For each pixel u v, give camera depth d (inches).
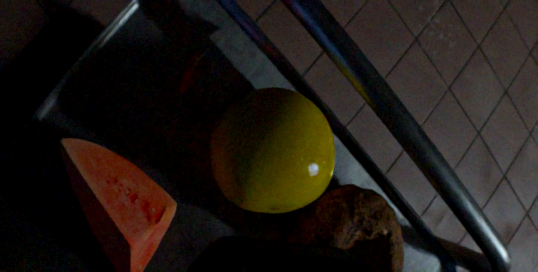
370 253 18.00
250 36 18.74
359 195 17.55
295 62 54.23
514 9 63.24
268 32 53.22
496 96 62.65
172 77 17.98
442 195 16.80
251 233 19.07
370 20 56.66
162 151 17.99
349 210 17.07
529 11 64.12
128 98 17.56
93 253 17.41
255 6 52.74
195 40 18.16
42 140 16.75
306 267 3.75
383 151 57.79
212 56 18.36
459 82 60.72
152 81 17.78
